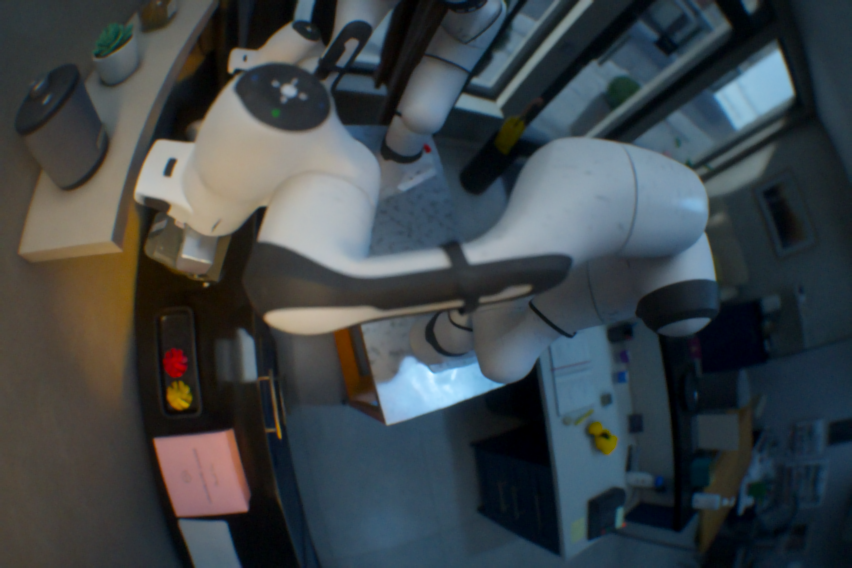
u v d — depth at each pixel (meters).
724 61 1.328
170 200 0.214
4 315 0.121
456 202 2.145
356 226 0.244
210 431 0.545
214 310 0.633
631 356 1.304
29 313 0.178
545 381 1.116
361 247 0.248
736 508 1.741
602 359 1.269
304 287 0.202
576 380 1.166
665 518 0.935
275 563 0.506
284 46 0.487
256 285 0.204
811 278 1.941
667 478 1.056
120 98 0.261
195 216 0.235
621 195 0.219
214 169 0.185
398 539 1.385
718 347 2.803
